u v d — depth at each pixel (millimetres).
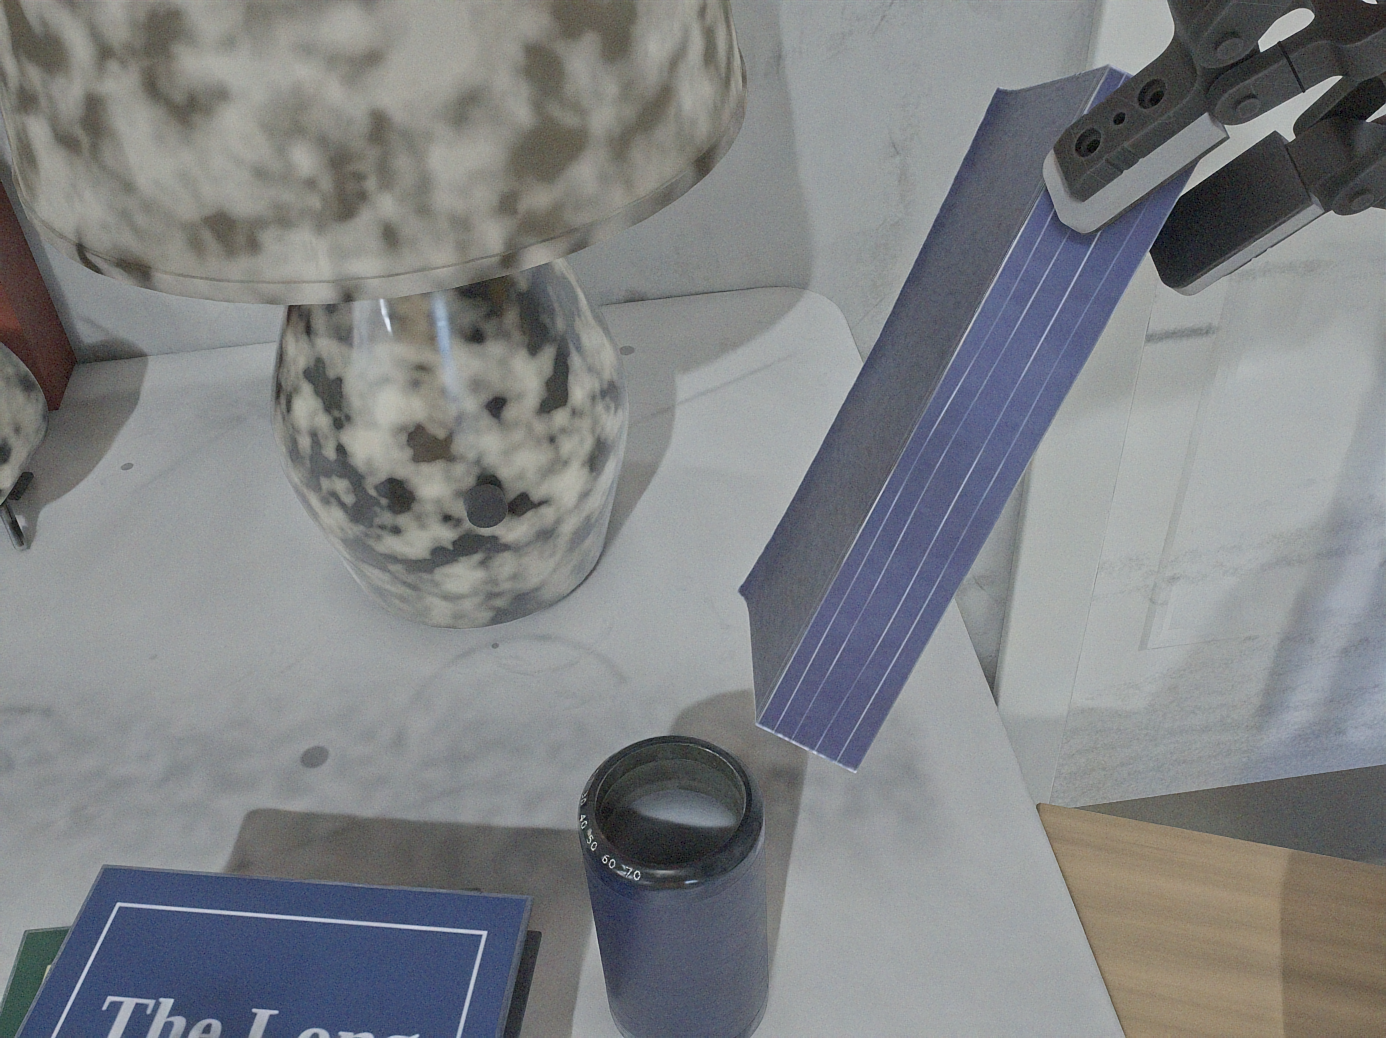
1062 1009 460
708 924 397
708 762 418
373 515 537
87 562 652
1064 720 1105
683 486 673
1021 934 481
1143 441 1075
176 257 404
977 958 475
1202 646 1251
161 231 401
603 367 558
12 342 716
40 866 523
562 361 536
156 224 400
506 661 591
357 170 383
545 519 554
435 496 527
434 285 405
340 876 513
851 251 804
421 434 517
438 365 509
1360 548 1185
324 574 638
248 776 551
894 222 795
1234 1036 535
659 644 594
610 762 410
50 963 428
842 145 759
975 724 552
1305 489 1128
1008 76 744
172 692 587
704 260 796
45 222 435
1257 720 1336
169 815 538
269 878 422
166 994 393
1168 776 1379
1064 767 1346
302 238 393
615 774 414
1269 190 313
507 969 394
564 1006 469
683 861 461
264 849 524
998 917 487
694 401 724
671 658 587
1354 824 1375
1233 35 254
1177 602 1205
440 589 571
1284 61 263
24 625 622
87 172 402
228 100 372
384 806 536
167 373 768
